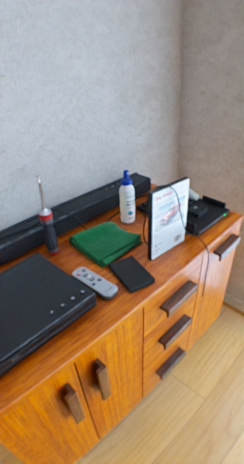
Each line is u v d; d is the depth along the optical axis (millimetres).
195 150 1242
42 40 664
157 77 1025
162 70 1029
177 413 1013
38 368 474
